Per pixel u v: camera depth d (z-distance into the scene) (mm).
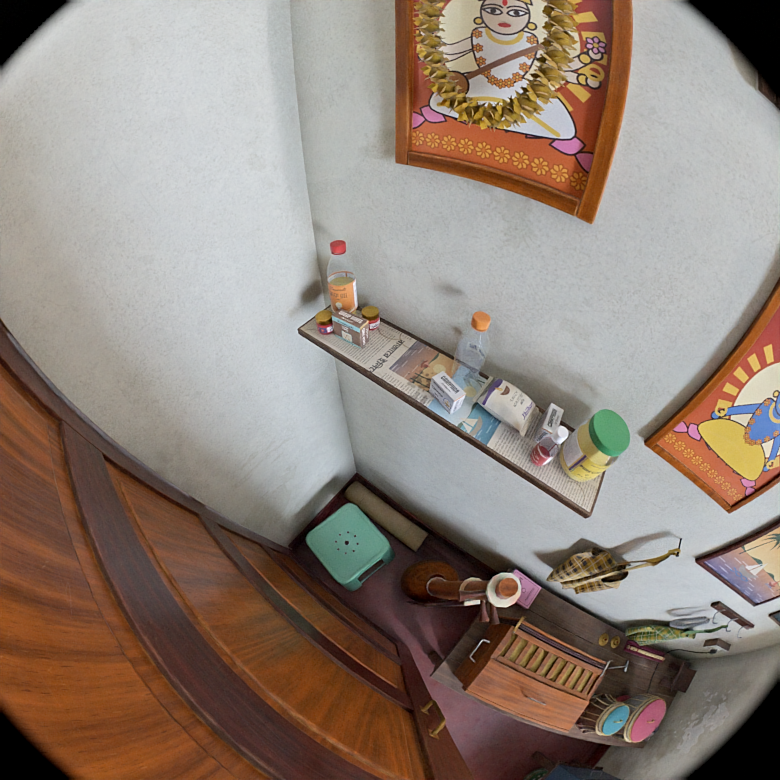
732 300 178
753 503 224
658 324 288
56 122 110
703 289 209
